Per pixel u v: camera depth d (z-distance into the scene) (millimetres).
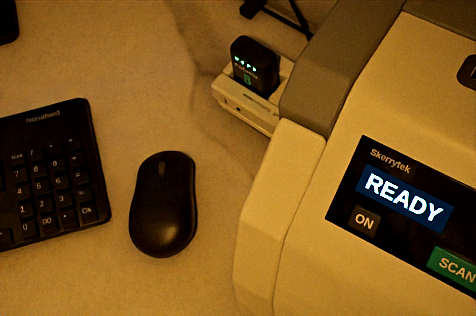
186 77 855
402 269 530
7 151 807
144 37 886
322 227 550
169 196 744
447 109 518
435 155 515
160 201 743
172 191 747
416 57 540
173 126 826
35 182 789
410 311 532
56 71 874
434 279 522
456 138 510
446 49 541
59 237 776
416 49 543
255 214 569
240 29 880
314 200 551
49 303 744
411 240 525
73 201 771
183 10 900
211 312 726
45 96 859
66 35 897
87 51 884
